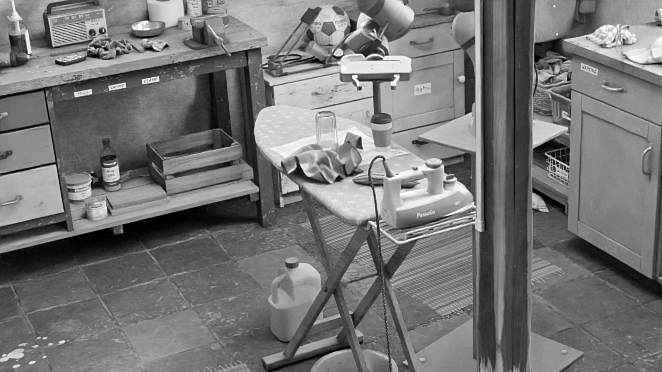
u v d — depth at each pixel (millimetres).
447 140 3517
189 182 4912
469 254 4646
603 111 4201
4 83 4263
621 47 4051
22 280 4676
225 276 4601
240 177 5015
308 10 5052
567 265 4514
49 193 4498
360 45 3155
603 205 4342
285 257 4730
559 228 4831
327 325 3796
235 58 4685
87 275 4684
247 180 5016
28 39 4516
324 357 3777
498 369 2687
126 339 4183
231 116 5385
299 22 5376
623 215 4241
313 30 5215
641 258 4188
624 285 4334
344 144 3271
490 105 2451
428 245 4746
